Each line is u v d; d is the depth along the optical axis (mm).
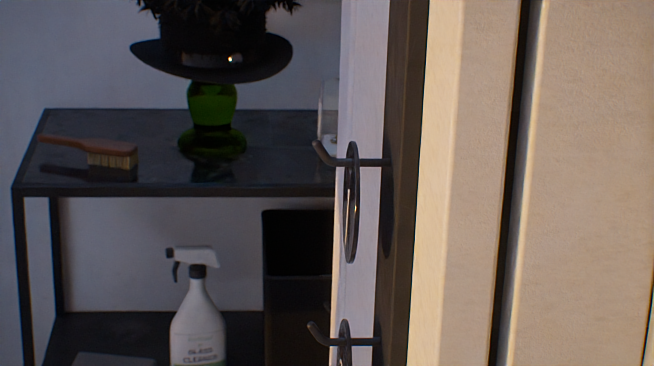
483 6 592
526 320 660
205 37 2090
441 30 643
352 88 1115
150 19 2393
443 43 637
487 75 606
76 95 2441
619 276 653
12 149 2475
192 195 2085
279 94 2469
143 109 2433
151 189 2076
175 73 2083
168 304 2631
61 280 2551
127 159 2136
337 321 1219
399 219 729
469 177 626
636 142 625
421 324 710
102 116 2387
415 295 733
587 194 634
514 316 659
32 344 2176
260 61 2172
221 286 2623
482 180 627
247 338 2516
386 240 775
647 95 615
